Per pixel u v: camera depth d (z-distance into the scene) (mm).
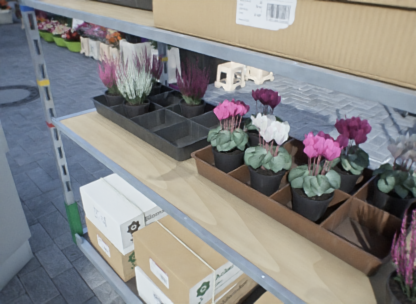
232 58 498
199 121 1145
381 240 722
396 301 503
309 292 607
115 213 1209
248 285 1225
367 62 383
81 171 2360
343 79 387
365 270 633
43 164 2424
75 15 812
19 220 1541
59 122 1197
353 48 389
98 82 4065
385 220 720
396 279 525
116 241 1236
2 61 4775
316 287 617
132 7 899
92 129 1161
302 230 715
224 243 705
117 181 1383
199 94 1190
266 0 450
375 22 362
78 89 3830
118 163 973
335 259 678
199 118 1140
